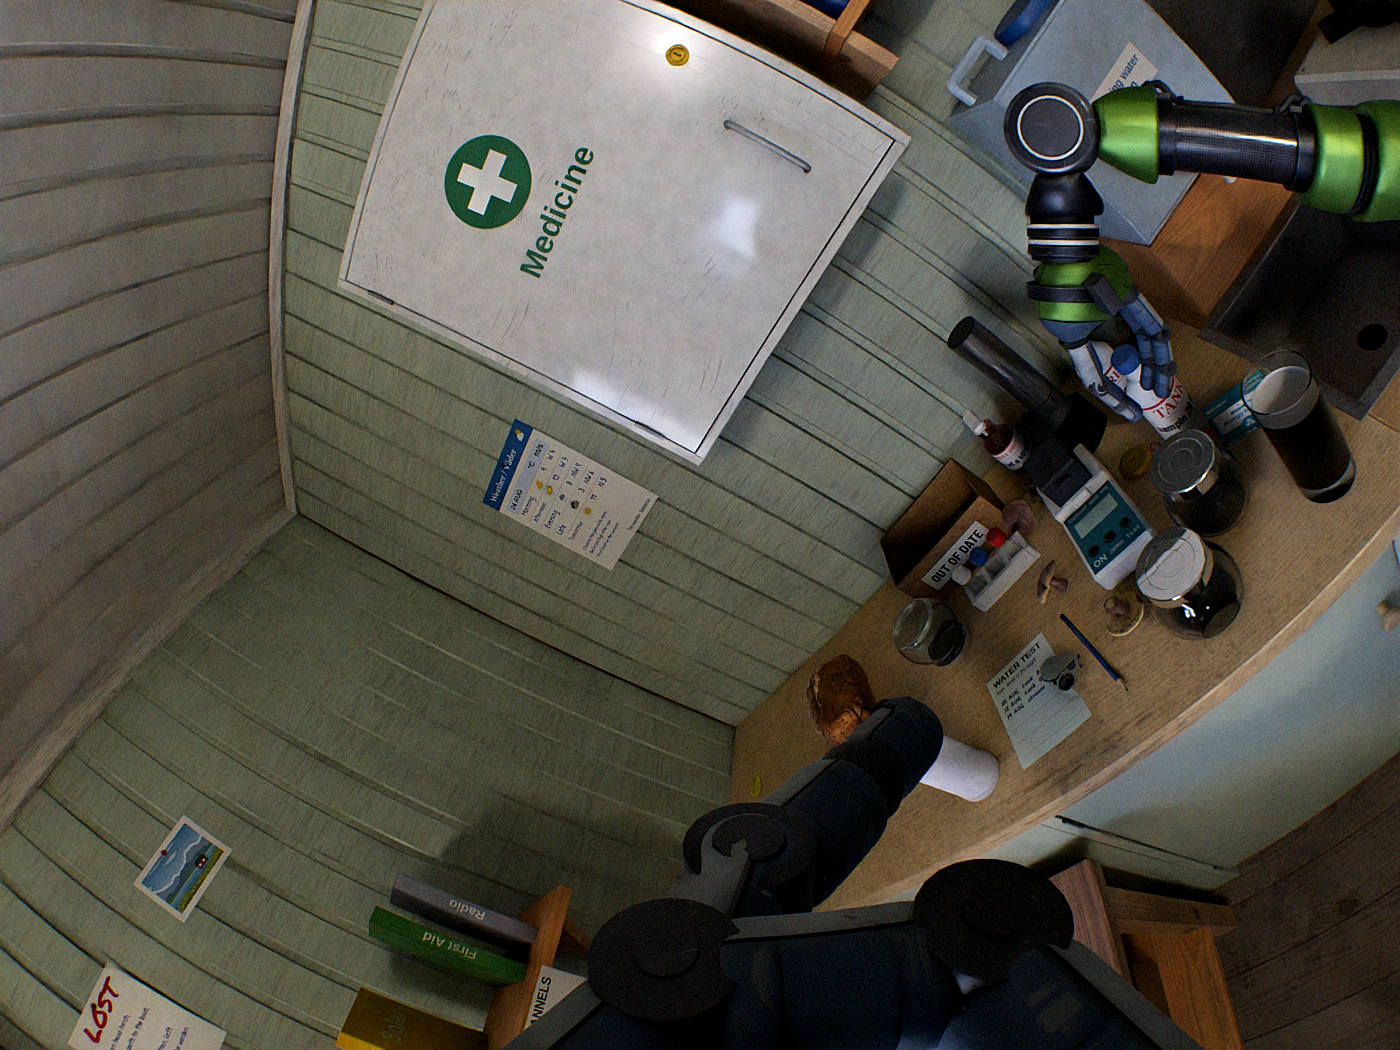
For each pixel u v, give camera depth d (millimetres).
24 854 385
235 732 750
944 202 652
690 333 643
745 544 1037
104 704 617
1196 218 429
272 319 854
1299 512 323
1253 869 630
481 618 1233
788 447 907
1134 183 434
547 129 515
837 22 399
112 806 533
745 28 517
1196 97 348
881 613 990
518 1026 493
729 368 662
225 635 856
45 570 494
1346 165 140
